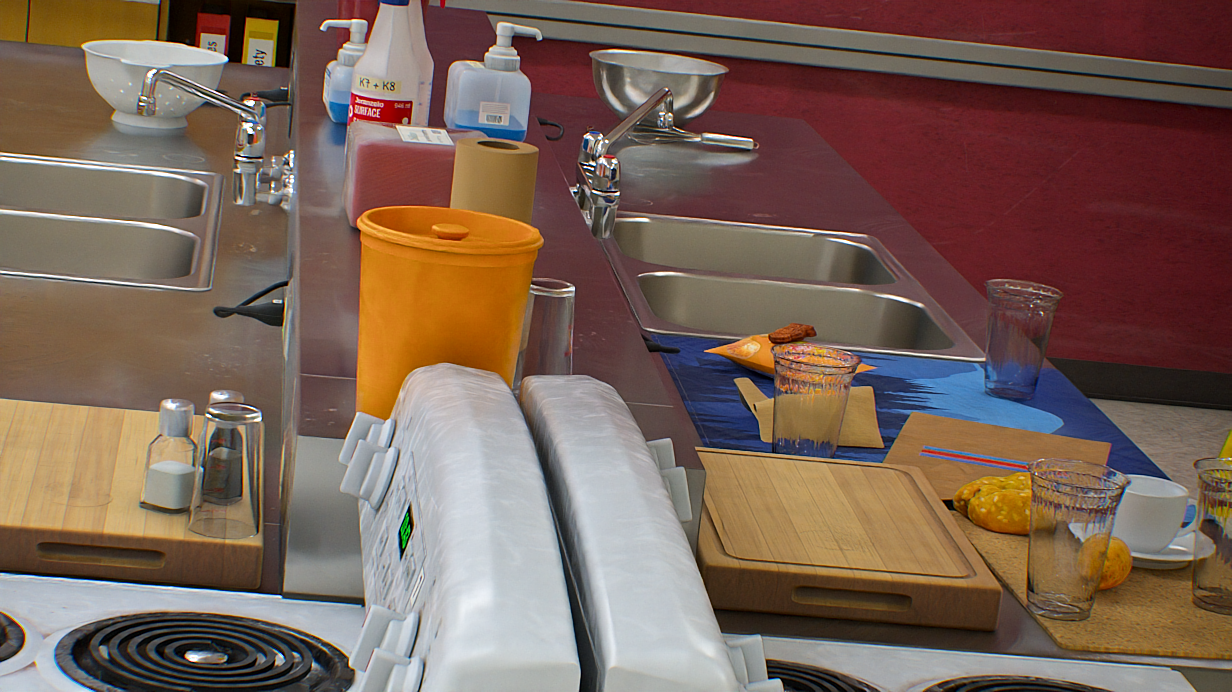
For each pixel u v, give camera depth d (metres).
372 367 2.687
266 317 3.423
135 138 4.881
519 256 2.665
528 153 3.025
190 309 3.735
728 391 3.634
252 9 7.529
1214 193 7.975
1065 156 7.912
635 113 4.350
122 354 3.472
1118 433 3.645
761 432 3.409
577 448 2.303
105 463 2.869
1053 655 2.769
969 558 2.892
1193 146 7.941
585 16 7.671
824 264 4.732
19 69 5.446
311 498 2.661
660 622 1.970
